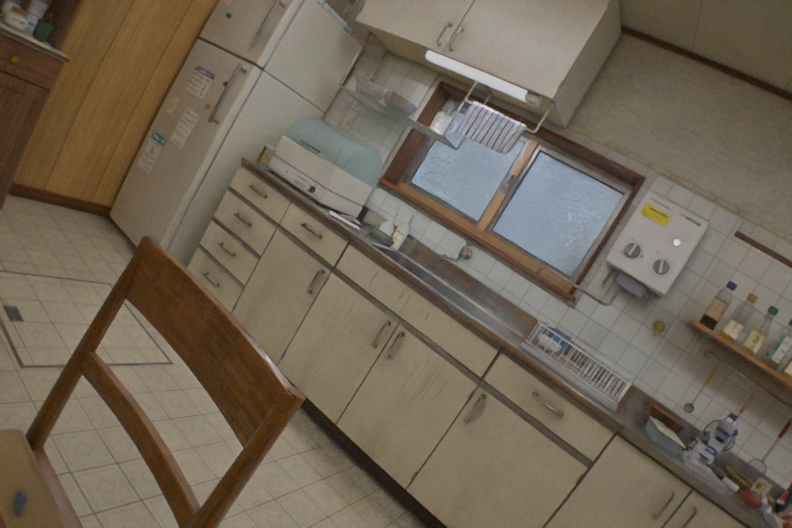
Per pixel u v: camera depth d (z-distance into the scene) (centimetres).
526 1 216.5
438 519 193.2
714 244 201.8
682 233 196.8
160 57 273.0
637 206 219.7
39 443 73.6
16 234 213.3
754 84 199.2
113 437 142.4
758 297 191.3
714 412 194.1
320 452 203.8
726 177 202.7
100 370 71.7
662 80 219.5
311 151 279.9
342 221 236.8
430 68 277.4
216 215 262.7
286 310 232.7
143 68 268.7
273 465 177.7
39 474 66.8
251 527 142.7
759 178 196.1
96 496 119.2
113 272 240.8
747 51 186.2
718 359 192.3
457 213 278.2
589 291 224.9
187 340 67.5
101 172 283.9
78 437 133.4
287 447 193.6
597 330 221.2
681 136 213.4
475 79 232.0
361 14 259.9
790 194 189.6
